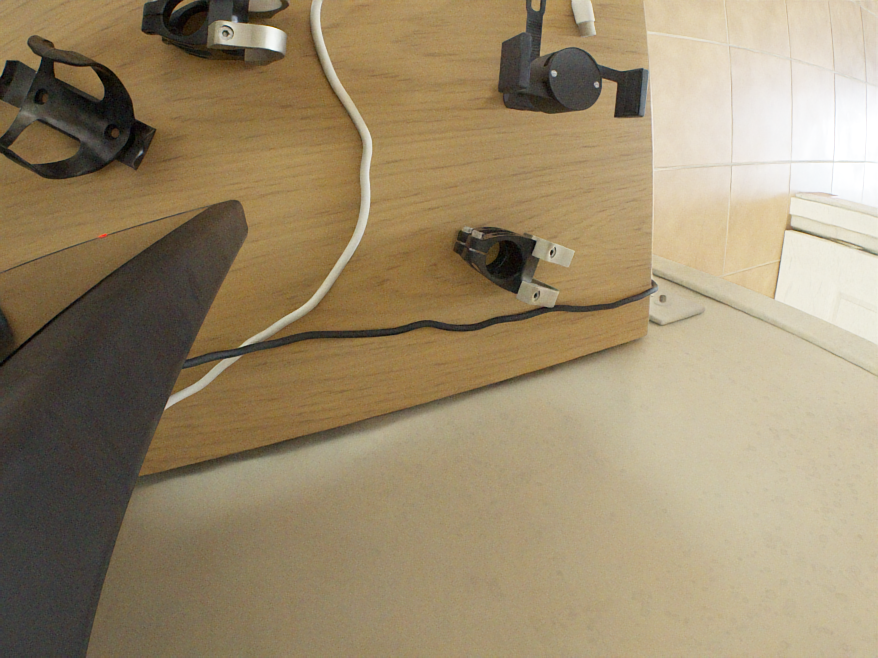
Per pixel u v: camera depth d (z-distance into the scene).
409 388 0.395
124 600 0.241
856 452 0.264
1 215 0.234
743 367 0.401
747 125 1.021
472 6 0.286
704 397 0.370
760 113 1.020
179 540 0.294
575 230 0.385
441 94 0.307
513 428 0.377
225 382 0.341
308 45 0.266
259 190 0.295
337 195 0.314
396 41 0.282
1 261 0.246
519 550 0.263
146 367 0.068
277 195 0.301
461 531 0.284
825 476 0.255
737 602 0.196
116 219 0.269
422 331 0.377
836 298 1.083
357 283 0.344
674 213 1.051
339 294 0.343
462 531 0.284
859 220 0.961
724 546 0.232
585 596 0.225
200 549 0.285
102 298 0.067
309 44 0.266
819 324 0.427
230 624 0.229
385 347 0.373
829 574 0.189
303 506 0.321
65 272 0.109
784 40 0.951
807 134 1.110
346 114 0.293
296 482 0.346
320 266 0.330
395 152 0.314
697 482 0.285
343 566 0.267
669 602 0.209
